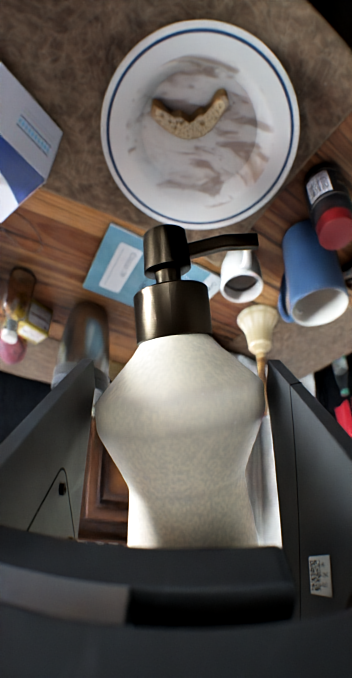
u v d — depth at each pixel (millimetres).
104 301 569
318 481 65
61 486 78
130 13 211
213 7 205
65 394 86
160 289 109
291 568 77
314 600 60
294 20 204
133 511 105
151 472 93
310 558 65
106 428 98
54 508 74
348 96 248
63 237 437
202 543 91
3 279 518
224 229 413
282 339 654
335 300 392
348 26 233
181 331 107
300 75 243
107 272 492
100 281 511
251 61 223
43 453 70
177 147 312
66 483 84
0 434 1012
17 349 621
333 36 208
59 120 291
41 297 563
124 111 268
